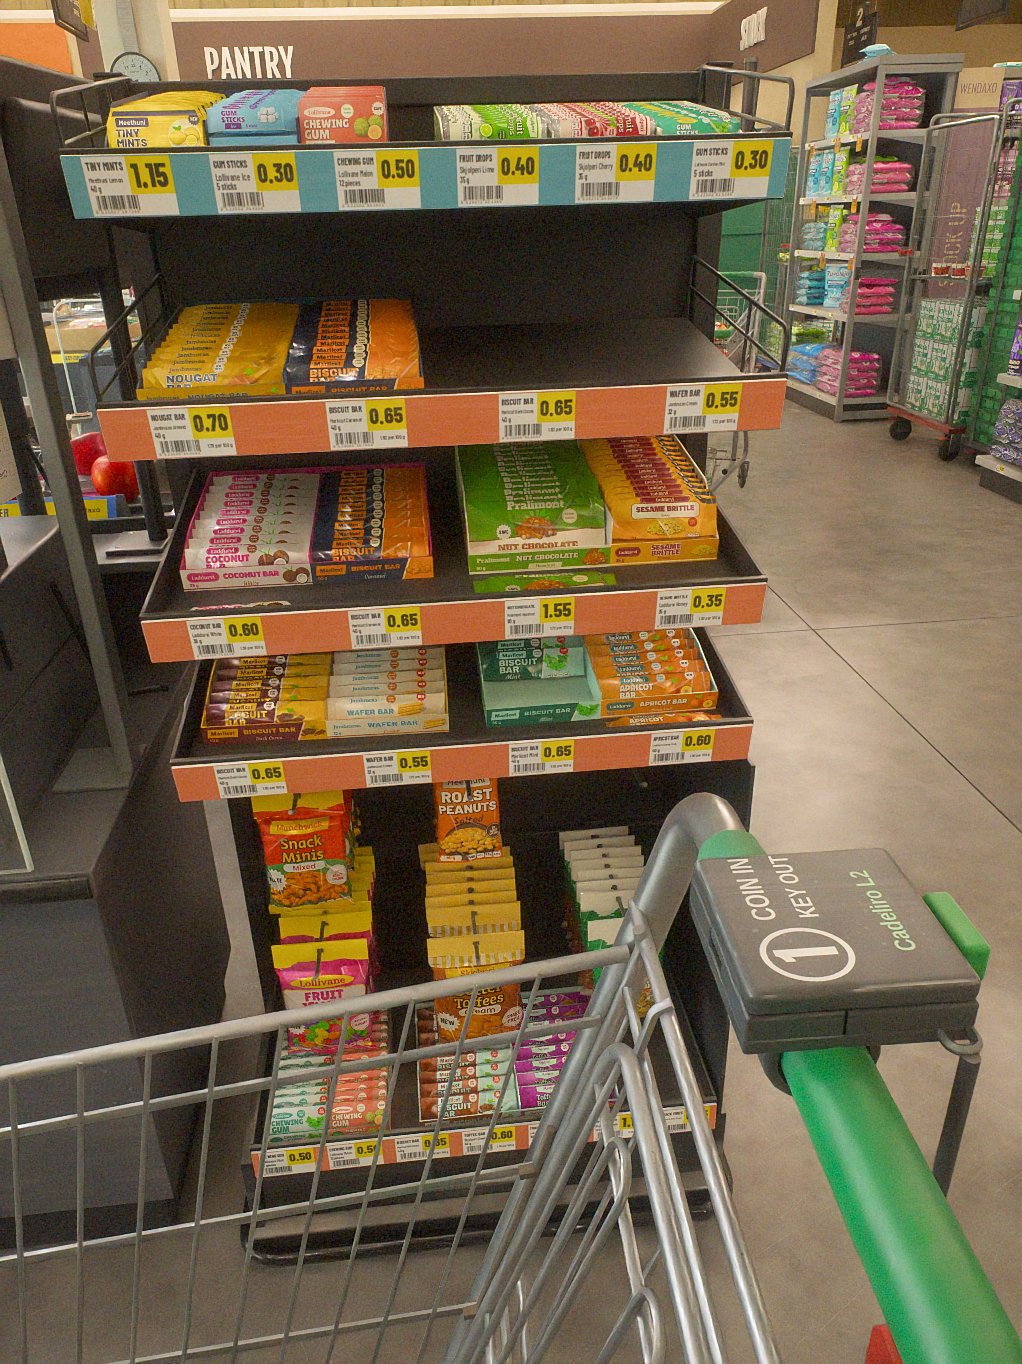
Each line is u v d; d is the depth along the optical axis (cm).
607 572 103.7
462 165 80.8
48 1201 128.5
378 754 99.1
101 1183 128.1
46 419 98.2
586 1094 46.3
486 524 103.5
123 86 100.4
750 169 83.2
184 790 99.2
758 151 82.5
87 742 124.9
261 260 109.8
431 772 101.2
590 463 114.4
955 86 560.1
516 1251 50.8
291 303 110.4
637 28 1020.1
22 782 108.0
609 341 108.2
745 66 826.3
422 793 142.8
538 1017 141.6
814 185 656.1
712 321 106.2
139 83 100.5
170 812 141.4
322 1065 132.6
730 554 105.2
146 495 137.5
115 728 113.9
